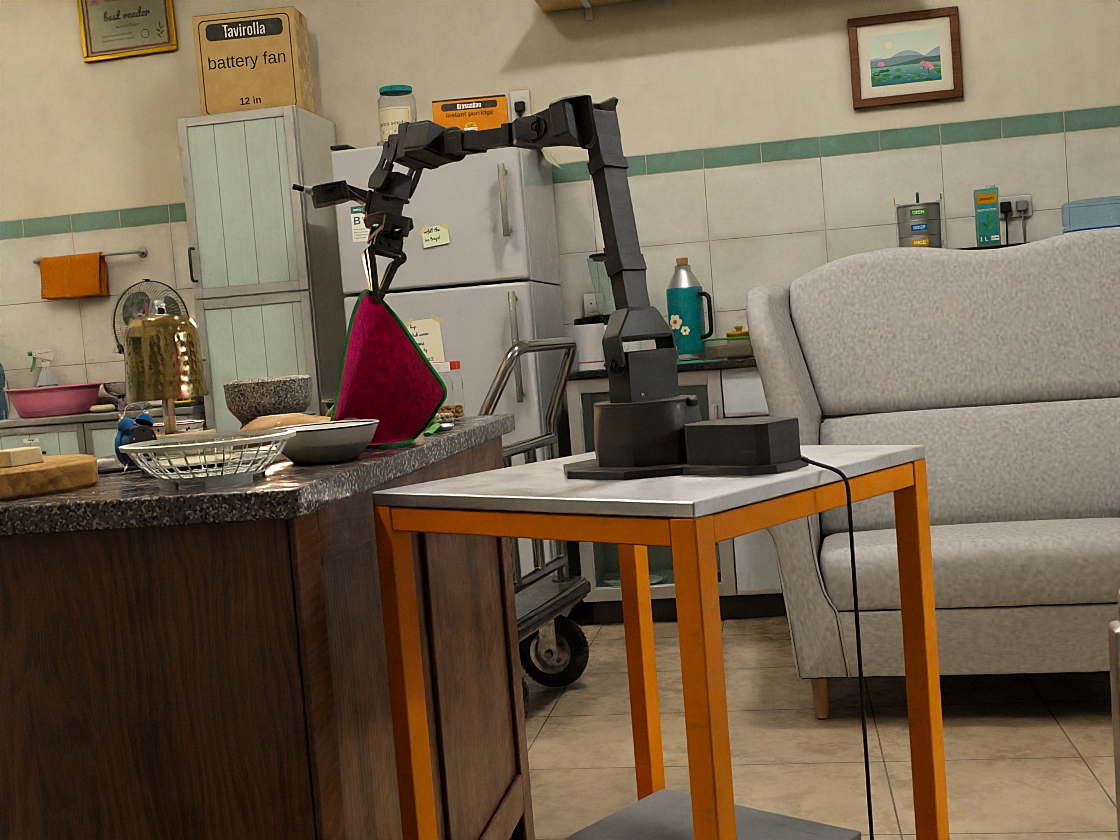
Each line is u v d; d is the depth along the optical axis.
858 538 3.191
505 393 4.059
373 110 4.736
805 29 4.463
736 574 4.166
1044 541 2.896
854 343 3.625
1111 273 3.503
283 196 4.380
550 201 4.529
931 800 1.577
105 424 4.500
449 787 1.896
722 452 1.433
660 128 4.569
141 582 1.414
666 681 3.548
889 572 2.951
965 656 2.942
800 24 4.465
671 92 4.554
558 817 2.605
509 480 1.544
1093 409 3.448
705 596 1.234
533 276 4.118
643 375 1.523
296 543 1.383
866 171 4.461
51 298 4.952
